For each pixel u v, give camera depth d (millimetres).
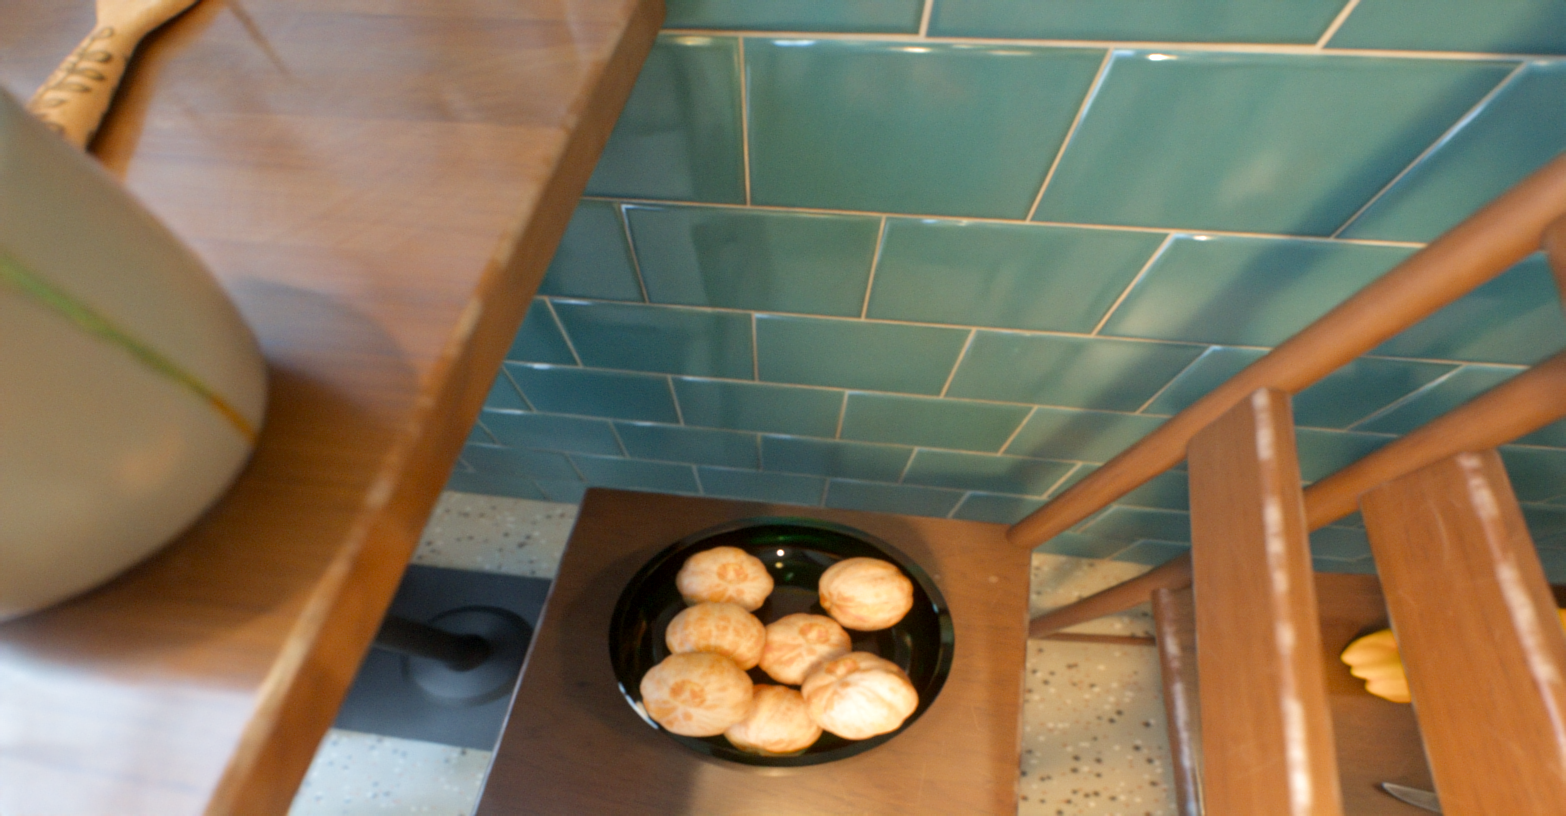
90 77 238
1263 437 249
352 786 875
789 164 368
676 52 316
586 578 477
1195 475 288
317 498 175
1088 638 695
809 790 412
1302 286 404
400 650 742
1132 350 484
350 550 170
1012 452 663
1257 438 251
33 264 106
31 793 148
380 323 198
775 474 800
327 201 221
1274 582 227
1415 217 348
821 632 357
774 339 531
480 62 247
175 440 135
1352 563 828
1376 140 312
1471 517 236
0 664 160
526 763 427
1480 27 263
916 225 398
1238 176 339
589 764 425
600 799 416
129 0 261
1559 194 167
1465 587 236
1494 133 301
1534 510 635
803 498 865
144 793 146
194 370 136
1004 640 443
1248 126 313
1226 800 229
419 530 195
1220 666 246
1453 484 244
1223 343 464
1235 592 246
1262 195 348
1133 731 853
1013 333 485
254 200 223
